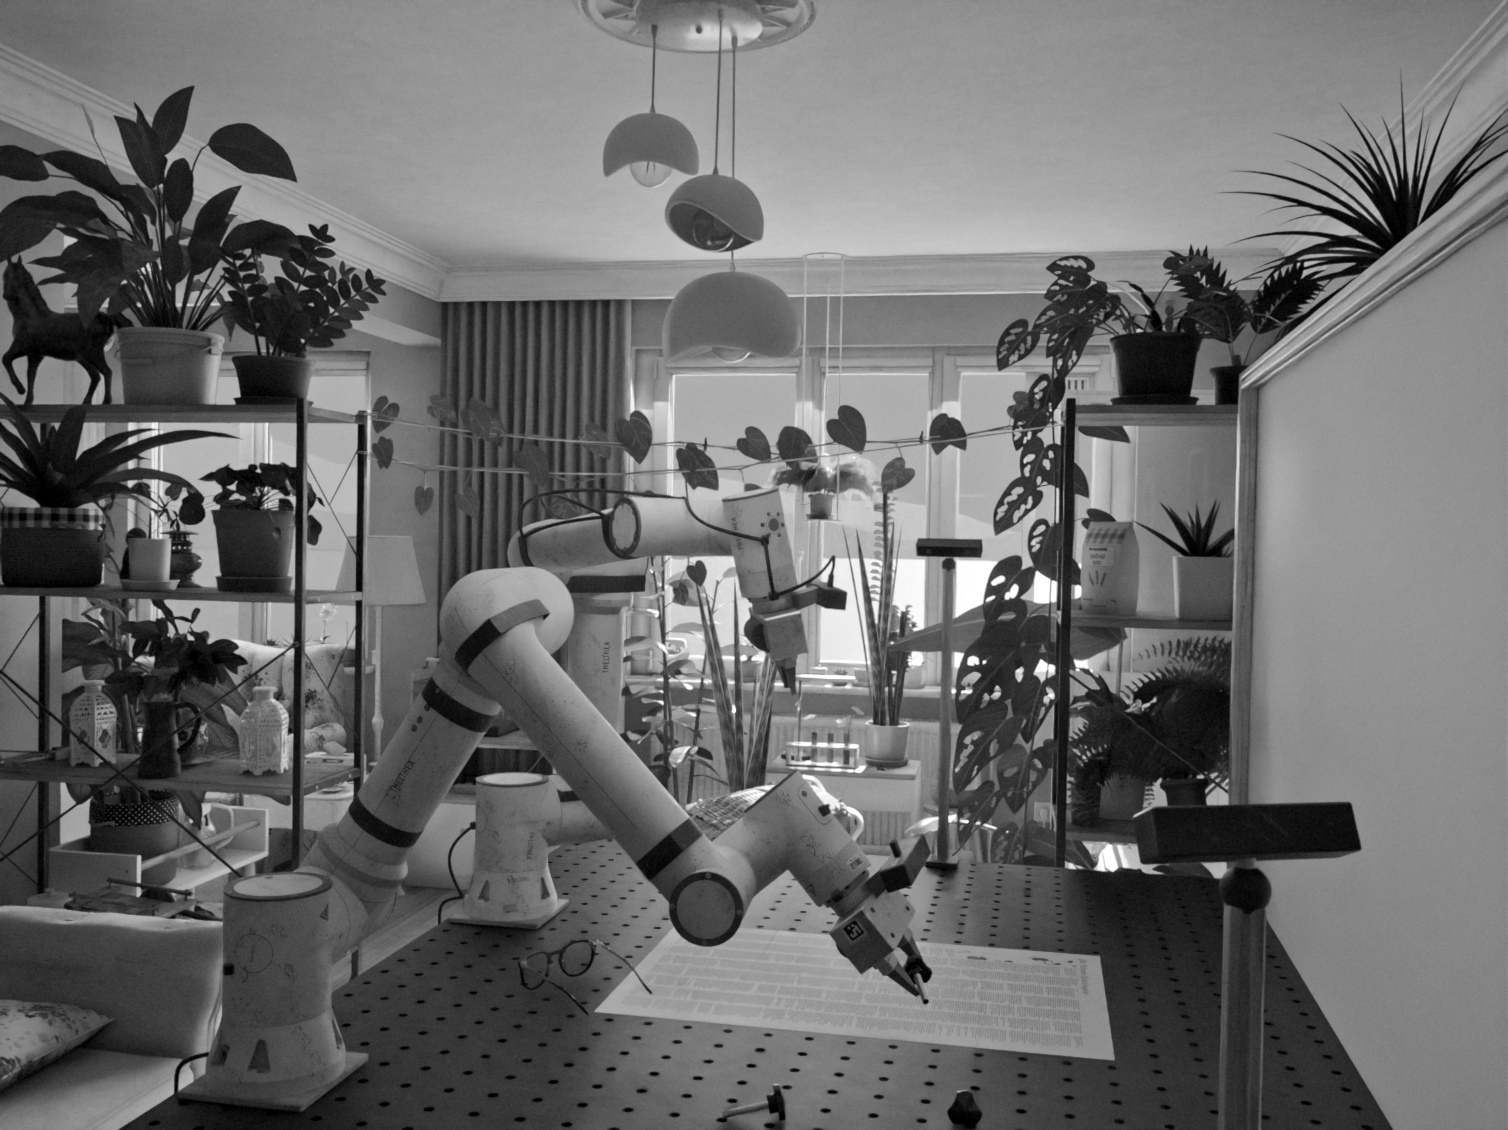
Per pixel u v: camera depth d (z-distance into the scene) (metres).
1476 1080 1.174
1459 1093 1.220
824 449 5.709
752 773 5.560
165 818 3.766
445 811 5.676
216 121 3.872
